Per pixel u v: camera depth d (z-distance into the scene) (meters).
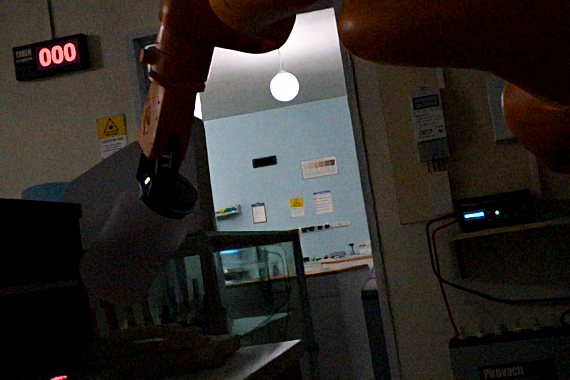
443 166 3.734
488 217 3.396
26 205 1.430
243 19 0.806
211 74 7.781
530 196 3.369
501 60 0.639
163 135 1.056
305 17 6.353
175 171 1.052
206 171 1.804
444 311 3.718
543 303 3.634
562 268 3.625
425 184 3.746
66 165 4.124
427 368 3.721
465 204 3.416
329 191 9.879
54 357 1.615
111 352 1.364
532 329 3.475
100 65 4.112
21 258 1.639
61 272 1.620
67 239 1.621
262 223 10.027
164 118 1.049
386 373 4.631
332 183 9.877
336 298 4.933
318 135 9.939
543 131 0.724
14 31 4.217
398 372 3.739
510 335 3.390
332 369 4.933
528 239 3.660
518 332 3.415
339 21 0.676
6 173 4.188
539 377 3.320
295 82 6.893
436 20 0.618
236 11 0.795
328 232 9.859
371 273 4.804
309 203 9.922
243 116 10.139
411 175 3.761
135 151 1.762
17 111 4.192
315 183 9.918
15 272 1.640
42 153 4.153
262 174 10.056
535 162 3.636
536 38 0.625
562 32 0.628
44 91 4.167
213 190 10.171
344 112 9.888
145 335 1.359
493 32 0.621
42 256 1.630
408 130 3.773
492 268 3.685
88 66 4.098
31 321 1.628
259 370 1.217
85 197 1.776
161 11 0.951
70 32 4.154
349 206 9.823
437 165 3.739
